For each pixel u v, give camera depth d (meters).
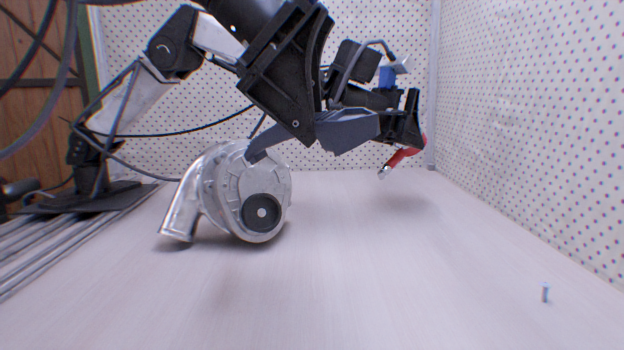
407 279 0.519
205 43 0.701
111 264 0.587
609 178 0.491
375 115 0.340
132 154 1.146
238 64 0.366
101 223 0.721
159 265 0.579
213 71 1.100
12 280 0.506
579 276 0.519
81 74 2.111
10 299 0.498
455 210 0.789
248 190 0.614
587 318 0.429
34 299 0.496
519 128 0.688
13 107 2.169
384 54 1.102
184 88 1.108
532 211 0.657
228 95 1.116
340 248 0.621
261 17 0.361
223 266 0.570
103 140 0.788
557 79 0.584
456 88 0.965
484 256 0.582
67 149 2.223
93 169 0.823
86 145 0.788
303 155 1.161
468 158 0.905
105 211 0.769
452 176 1.007
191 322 0.437
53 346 0.405
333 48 1.094
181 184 0.639
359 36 1.089
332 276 0.532
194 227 0.637
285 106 0.368
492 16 0.776
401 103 1.134
